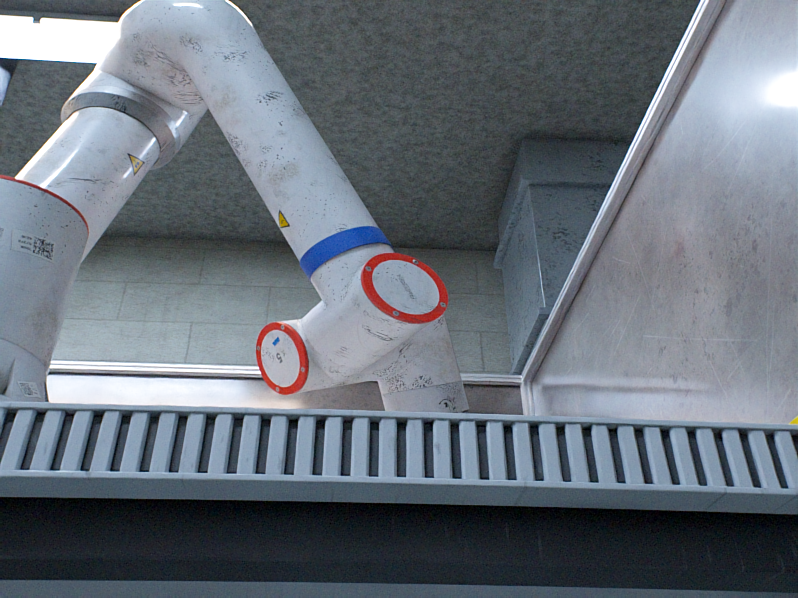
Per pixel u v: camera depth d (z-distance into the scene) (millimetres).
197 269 3492
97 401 1891
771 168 940
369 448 443
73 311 3329
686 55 1154
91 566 447
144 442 434
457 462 441
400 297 756
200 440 436
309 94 2887
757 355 945
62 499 452
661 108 1243
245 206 3396
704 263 1092
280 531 450
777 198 923
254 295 3432
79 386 1910
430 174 3232
